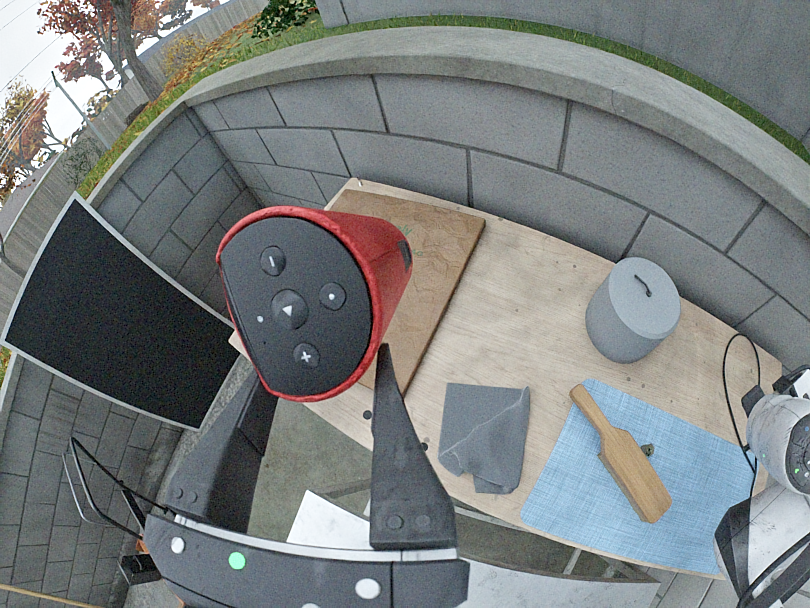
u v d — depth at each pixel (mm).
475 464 470
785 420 111
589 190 523
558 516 416
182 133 937
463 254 649
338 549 70
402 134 661
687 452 394
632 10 528
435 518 70
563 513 416
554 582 430
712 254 416
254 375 125
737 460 336
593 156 452
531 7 773
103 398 939
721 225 355
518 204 677
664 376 475
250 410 112
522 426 492
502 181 641
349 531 563
